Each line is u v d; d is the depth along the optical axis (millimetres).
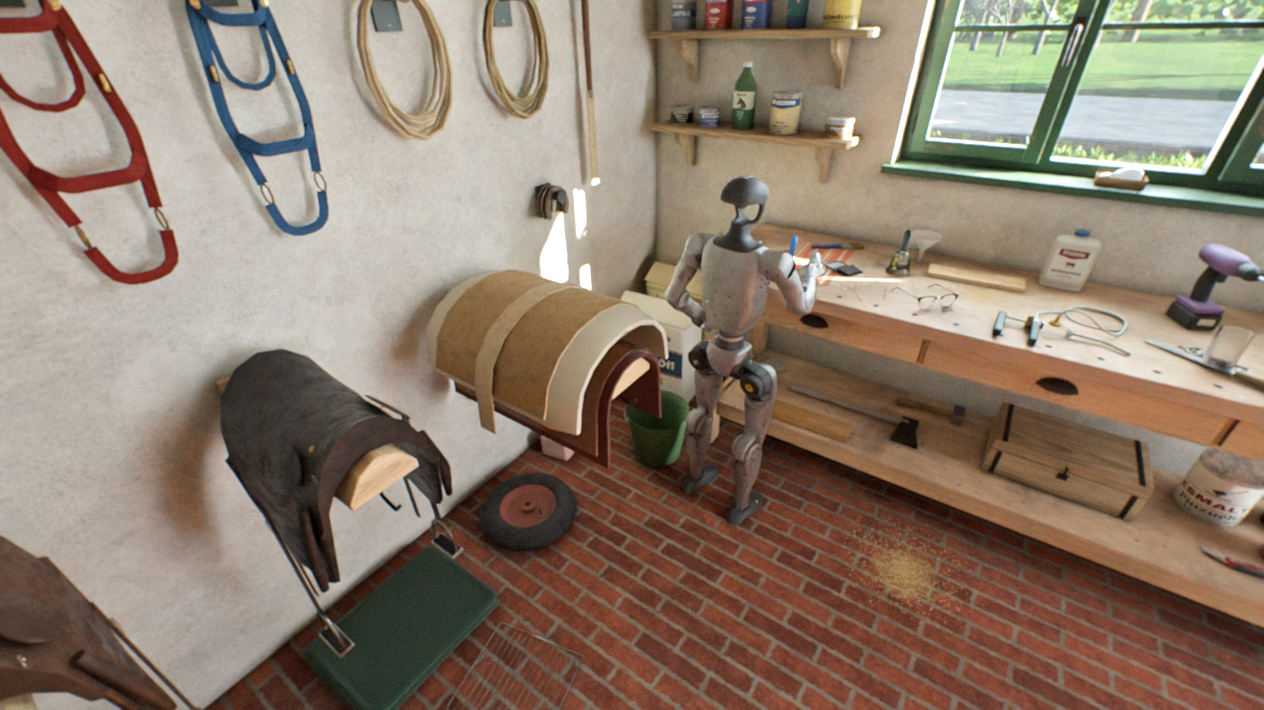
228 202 1281
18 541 1153
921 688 1601
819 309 1855
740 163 2453
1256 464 1740
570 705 1587
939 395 2405
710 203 2635
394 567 2005
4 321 1041
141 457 1290
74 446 1182
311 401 1296
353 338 1647
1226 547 1700
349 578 1907
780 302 1932
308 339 1535
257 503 1213
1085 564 1939
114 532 1291
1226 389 1359
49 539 1195
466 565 2004
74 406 1163
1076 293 1826
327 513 1148
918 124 2065
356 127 1470
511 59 1816
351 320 1624
